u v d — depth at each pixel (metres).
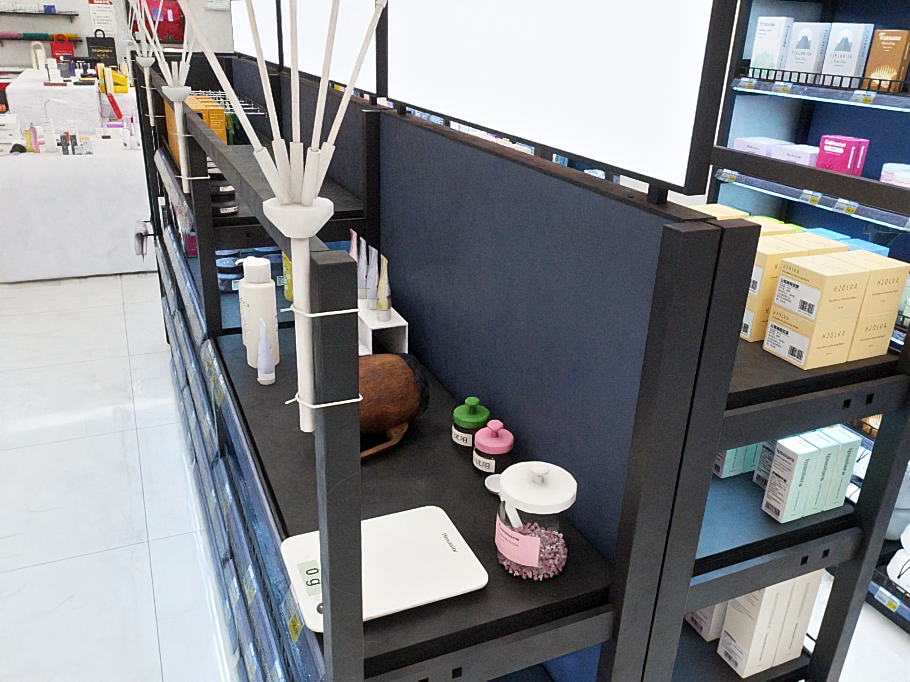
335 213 1.624
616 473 0.919
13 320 4.212
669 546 0.881
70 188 4.657
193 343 2.259
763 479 1.123
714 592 0.969
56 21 9.529
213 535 2.365
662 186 0.785
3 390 3.445
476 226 1.193
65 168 4.623
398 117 1.447
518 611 0.872
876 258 0.971
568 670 1.101
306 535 0.956
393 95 1.491
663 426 0.800
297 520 1.013
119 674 2.000
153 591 2.290
